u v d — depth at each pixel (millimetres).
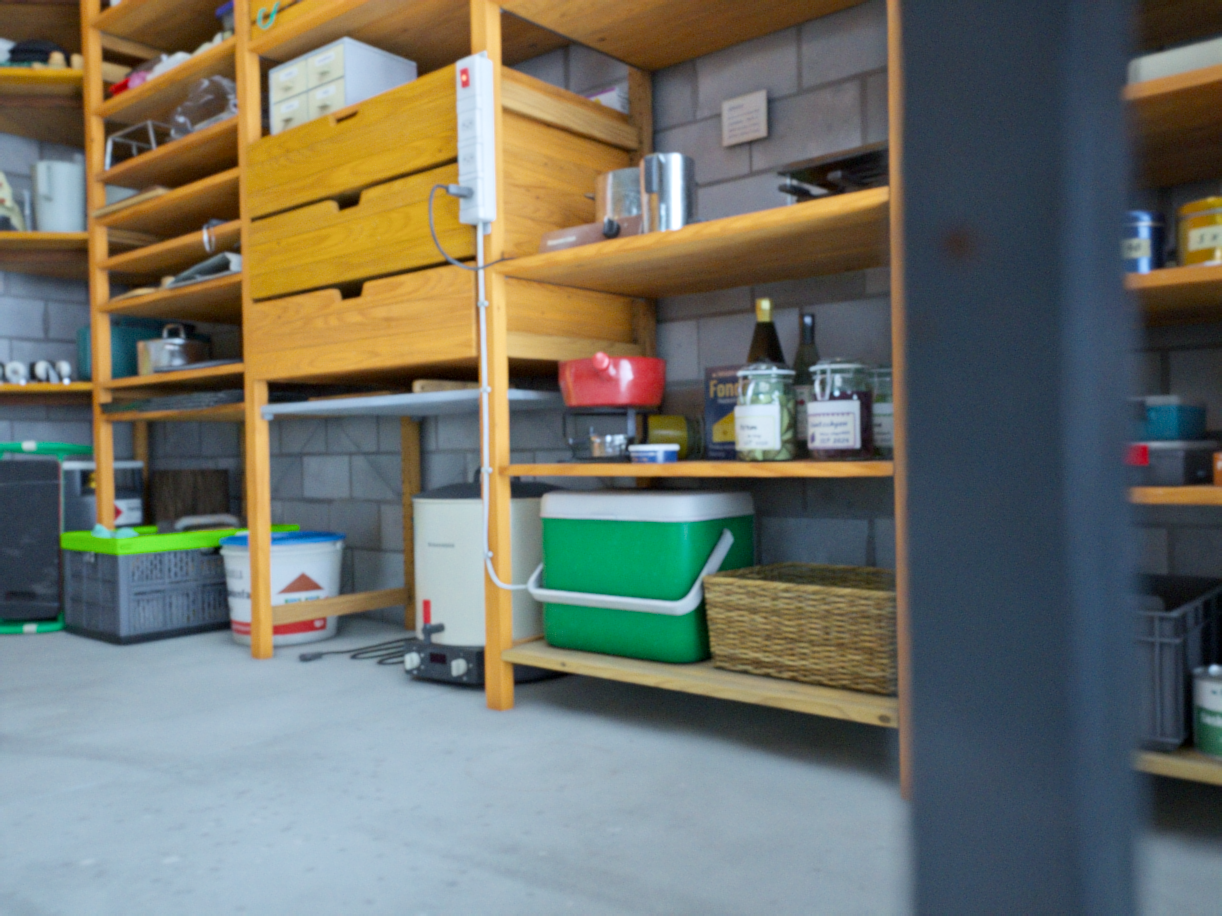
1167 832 1299
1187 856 1224
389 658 2467
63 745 1792
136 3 2880
